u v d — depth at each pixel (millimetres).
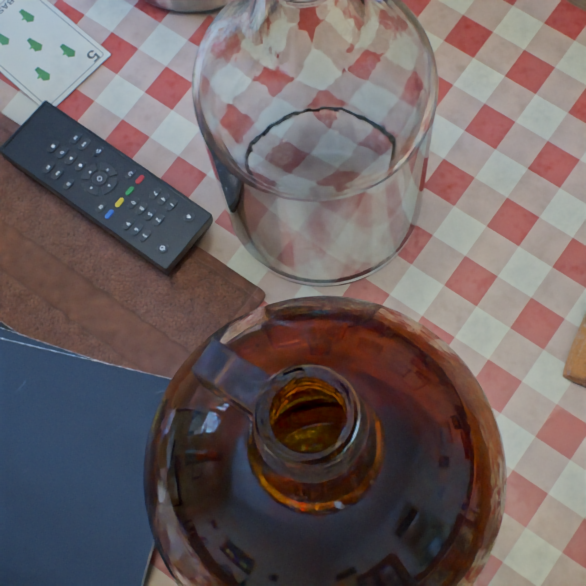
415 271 675
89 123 723
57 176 678
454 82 713
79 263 688
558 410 642
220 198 699
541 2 727
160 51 736
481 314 664
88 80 733
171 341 667
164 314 673
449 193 689
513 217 682
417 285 672
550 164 691
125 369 631
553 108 703
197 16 742
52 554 609
